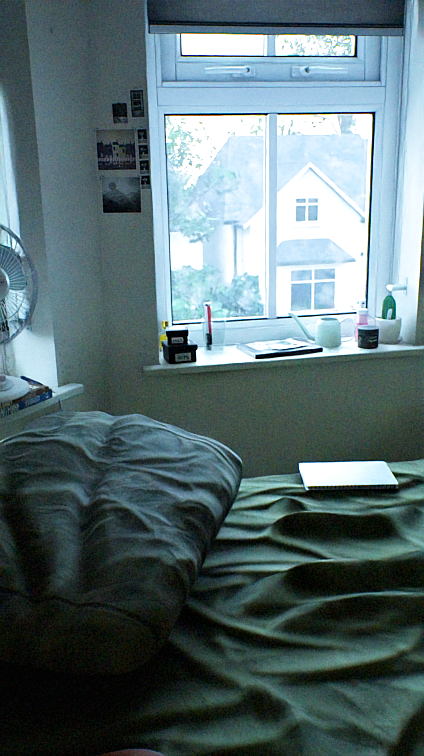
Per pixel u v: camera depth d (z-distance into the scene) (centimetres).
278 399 215.5
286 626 108.2
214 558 129.0
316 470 161.7
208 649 104.7
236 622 110.1
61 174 177.4
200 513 110.4
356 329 224.1
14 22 164.2
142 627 88.3
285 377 214.1
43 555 97.0
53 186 175.5
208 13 195.1
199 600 116.2
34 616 89.7
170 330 204.1
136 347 202.4
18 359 189.7
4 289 156.0
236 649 104.8
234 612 112.7
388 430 226.0
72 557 98.3
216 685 97.5
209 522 110.8
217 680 98.2
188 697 95.3
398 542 133.2
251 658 102.8
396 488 155.7
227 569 124.8
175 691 96.7
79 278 187.5
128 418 137.1
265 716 91.6
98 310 195.5
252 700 94.0
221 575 123.4
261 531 137.8
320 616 109.9
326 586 118.4
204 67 205.3
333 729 89.2
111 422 137.3
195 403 210.3
